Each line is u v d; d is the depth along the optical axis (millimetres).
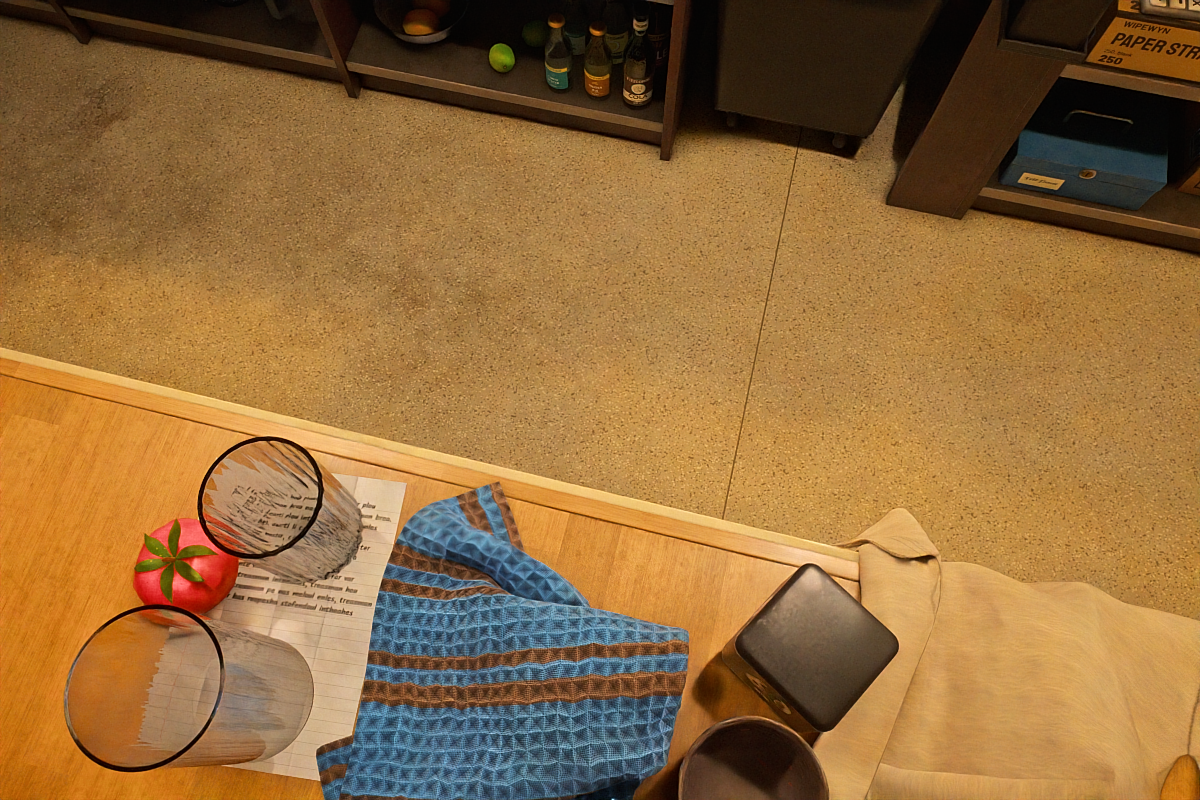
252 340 1667
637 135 1794
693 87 1855
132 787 519
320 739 526
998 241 1720
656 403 1613
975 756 489
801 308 1676
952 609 545
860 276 1697
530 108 1798
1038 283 1688
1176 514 1531
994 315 1666
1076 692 472
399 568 554
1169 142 1675
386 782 506
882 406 1606
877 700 512
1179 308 1666
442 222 1751
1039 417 1595
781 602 486
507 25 1791
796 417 1601
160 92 1869
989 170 1589
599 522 570
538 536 567
